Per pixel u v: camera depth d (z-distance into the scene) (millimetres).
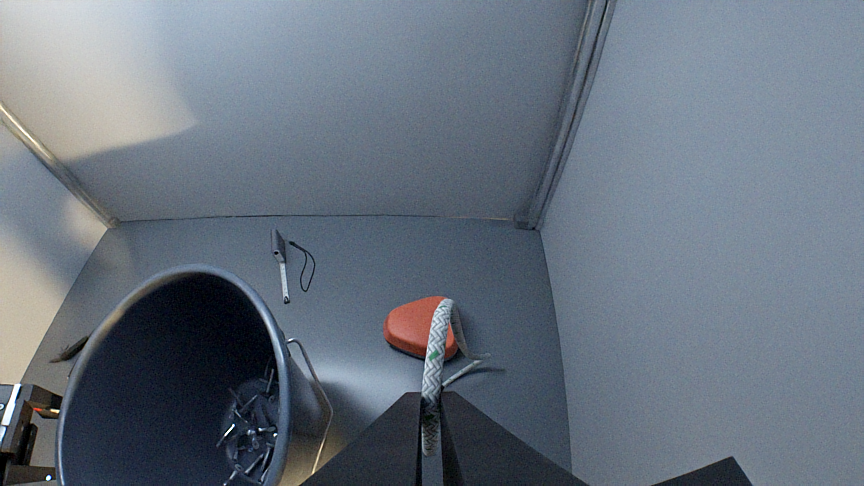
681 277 234
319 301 577
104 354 246
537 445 431
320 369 502
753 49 129
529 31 360
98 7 261
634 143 304
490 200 652
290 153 554
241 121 483
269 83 428
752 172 150
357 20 355
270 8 325
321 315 561
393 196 652
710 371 184
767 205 139
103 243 662
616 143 345
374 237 665
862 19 65
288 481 241
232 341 406
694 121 203
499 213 684
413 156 564
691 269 220
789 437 107
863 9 64
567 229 521
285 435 206
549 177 552
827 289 98
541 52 385
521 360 515
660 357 253
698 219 211
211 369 410
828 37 82
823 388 94
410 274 614
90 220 629
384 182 619
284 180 612
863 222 80
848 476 71
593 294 417
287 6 327
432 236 667
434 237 666
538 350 525
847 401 80
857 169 81
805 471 92
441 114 489
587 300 435
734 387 157
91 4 255
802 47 97
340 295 586
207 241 661
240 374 457
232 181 607
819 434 90
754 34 125
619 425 305
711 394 178
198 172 578
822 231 102
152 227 693
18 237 419
